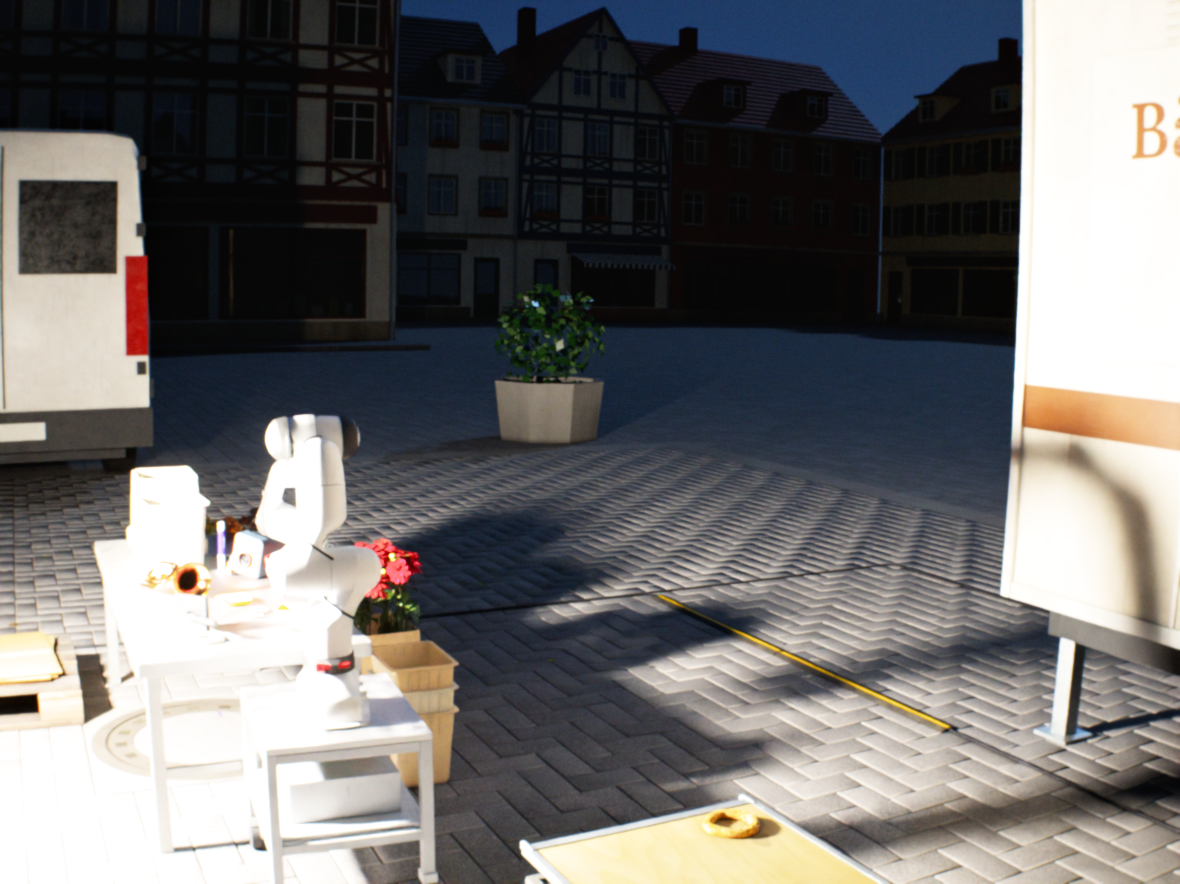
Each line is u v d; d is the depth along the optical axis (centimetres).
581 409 1124.4
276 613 331.3
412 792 338.7
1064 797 335.0
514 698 422.4
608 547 675.7
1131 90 331.7
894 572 623.4
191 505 366.8
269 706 279.6
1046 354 370.8
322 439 277.7
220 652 293.5
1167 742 375.4
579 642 493.3
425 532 705.6
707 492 865.3
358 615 378.4
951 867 294.0
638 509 793.9
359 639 309.7
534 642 492.0
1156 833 307.8
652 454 1057.8
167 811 290.4
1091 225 351.0
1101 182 345.0
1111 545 349.6
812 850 233.6
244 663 293.4
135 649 292.3
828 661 470.3
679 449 1094.2
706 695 429.2
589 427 1138.6
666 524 746.0
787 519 766.8
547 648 483.6
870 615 538.9
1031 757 366.9
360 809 270.8
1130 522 342.8
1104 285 346.7
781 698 426.4
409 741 265.4
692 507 805.3
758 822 243.6
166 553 366.2
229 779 341.1
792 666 463.8
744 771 359.4
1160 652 344.6
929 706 417.3
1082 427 358.2
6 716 372.1
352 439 285.4
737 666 463.3
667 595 571.4
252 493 820.7
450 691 341.8
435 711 340.5
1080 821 318.3
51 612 506.5
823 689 436.3
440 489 853.9
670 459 1029.2
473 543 678.6
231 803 324.3
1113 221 342.0
